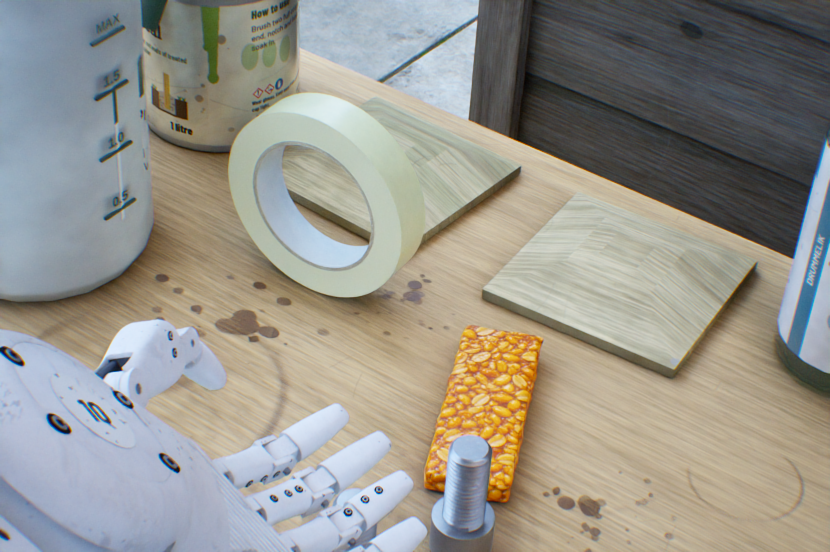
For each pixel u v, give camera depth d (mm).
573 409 845
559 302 897
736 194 1258
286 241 905
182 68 980
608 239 925
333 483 643
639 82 1261
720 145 1245
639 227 947
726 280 924
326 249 909
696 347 891
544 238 946
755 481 810
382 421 829
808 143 1196
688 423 841
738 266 936
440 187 975
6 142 814
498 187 1000
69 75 802
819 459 825
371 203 850
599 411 845
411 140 996
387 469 802
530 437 826
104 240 876
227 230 952
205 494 471
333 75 1100
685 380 868
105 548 398
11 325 873
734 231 1277
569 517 783
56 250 861
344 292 897
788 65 1174
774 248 1262
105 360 557
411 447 815
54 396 411
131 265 921
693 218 989
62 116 814
